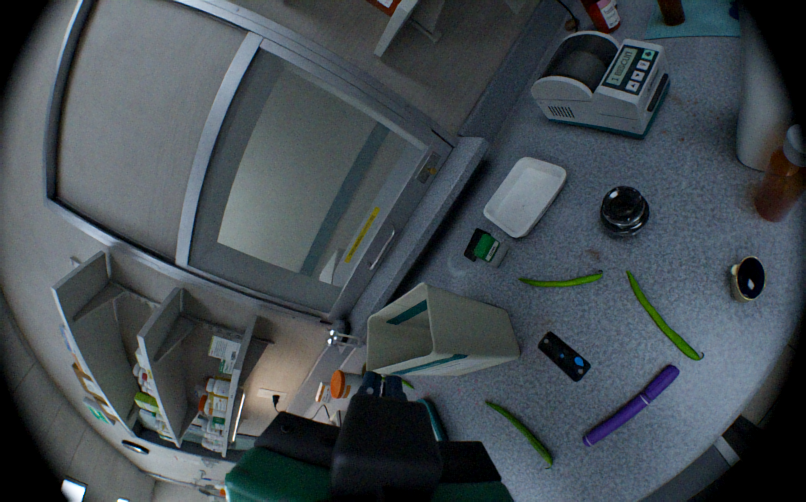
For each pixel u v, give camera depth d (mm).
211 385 419
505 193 404
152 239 377
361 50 359
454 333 214
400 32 358
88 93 180
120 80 211
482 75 441
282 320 590
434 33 363
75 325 216
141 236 363
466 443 57
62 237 250
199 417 640
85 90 172
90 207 276
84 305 252
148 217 355
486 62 428
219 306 510
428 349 341
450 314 229
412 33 364
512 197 396
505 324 290
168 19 202
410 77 409
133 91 236
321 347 684
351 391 531
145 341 286
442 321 215
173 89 274
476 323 248
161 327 357
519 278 320
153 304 427
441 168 493
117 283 369
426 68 407
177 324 443
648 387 116
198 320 496
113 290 350
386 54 375
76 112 179
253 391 712
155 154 312
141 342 279
